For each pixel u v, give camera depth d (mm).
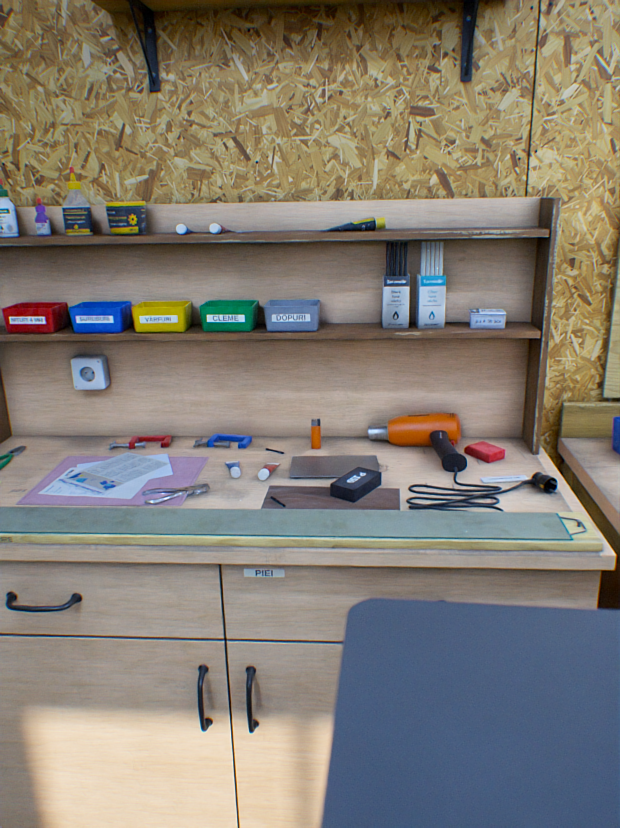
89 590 1311
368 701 642
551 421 1766
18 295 1716
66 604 1288
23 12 1548
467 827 515
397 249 1561
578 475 1593
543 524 1260
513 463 1588
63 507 1368
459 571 1247
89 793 1473
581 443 1699
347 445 1718
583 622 749
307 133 1589
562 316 1681
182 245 1651
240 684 1357
